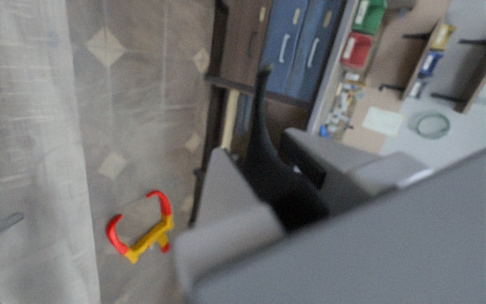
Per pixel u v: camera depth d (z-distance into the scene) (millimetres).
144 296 1774
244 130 1654
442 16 1193
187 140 1519
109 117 1017
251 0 1125
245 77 1250
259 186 85
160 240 1567
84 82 883
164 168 1433
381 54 1384
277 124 1914
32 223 239
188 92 1365
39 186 233
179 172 1572
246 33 1184
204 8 1234
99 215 1161
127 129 1114
